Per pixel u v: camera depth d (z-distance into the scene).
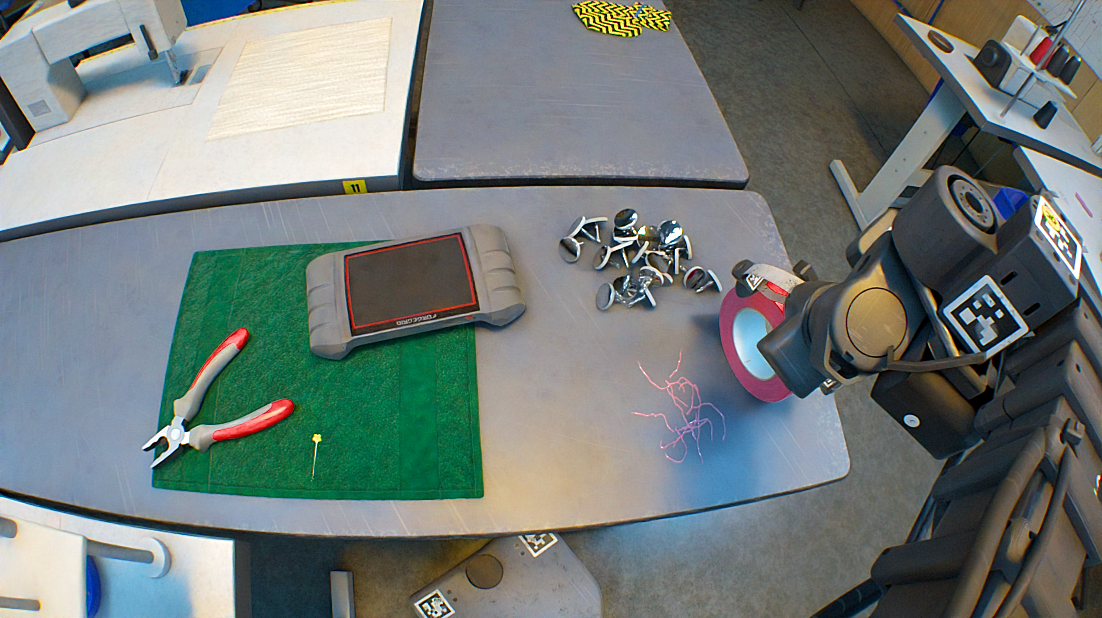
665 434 0.524
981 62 1.142
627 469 0.502
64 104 0.632
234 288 0.549
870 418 1.353
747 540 1.160
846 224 1.732
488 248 0.563
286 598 0.981
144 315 0.521
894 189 1.512
